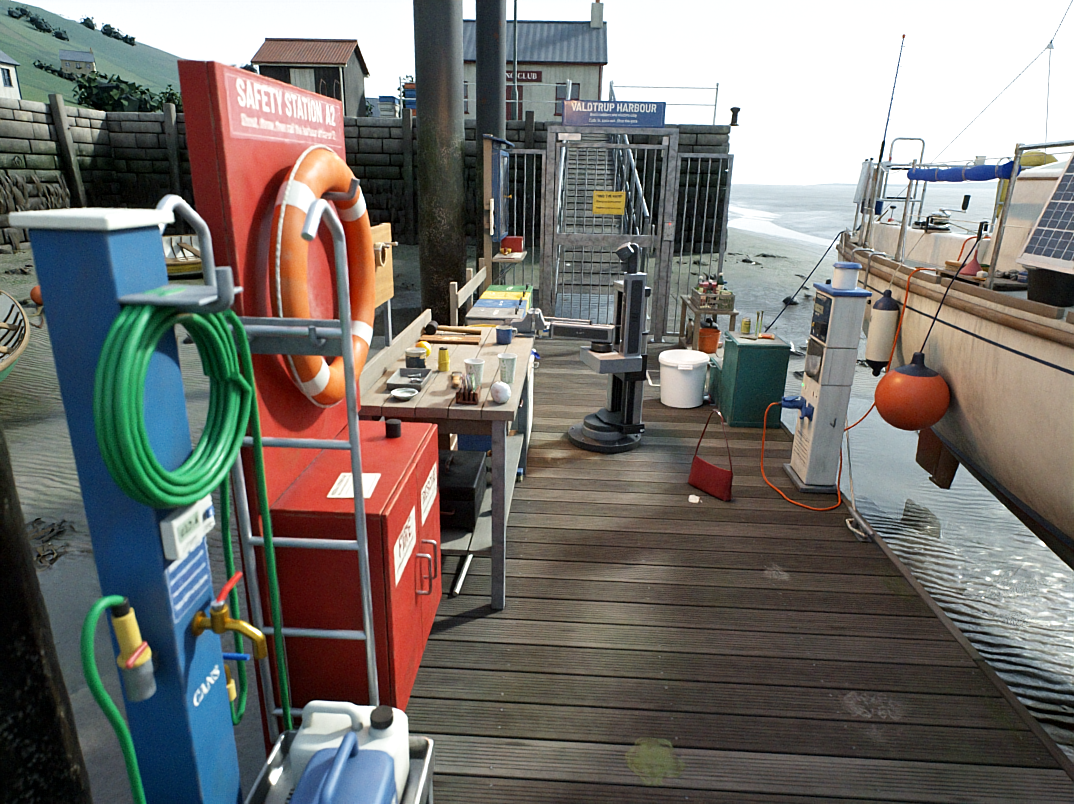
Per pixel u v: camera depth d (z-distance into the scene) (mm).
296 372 1642
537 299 9643
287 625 1823
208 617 1317
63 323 1033
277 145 1641
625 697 2287
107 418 959
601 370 4136
